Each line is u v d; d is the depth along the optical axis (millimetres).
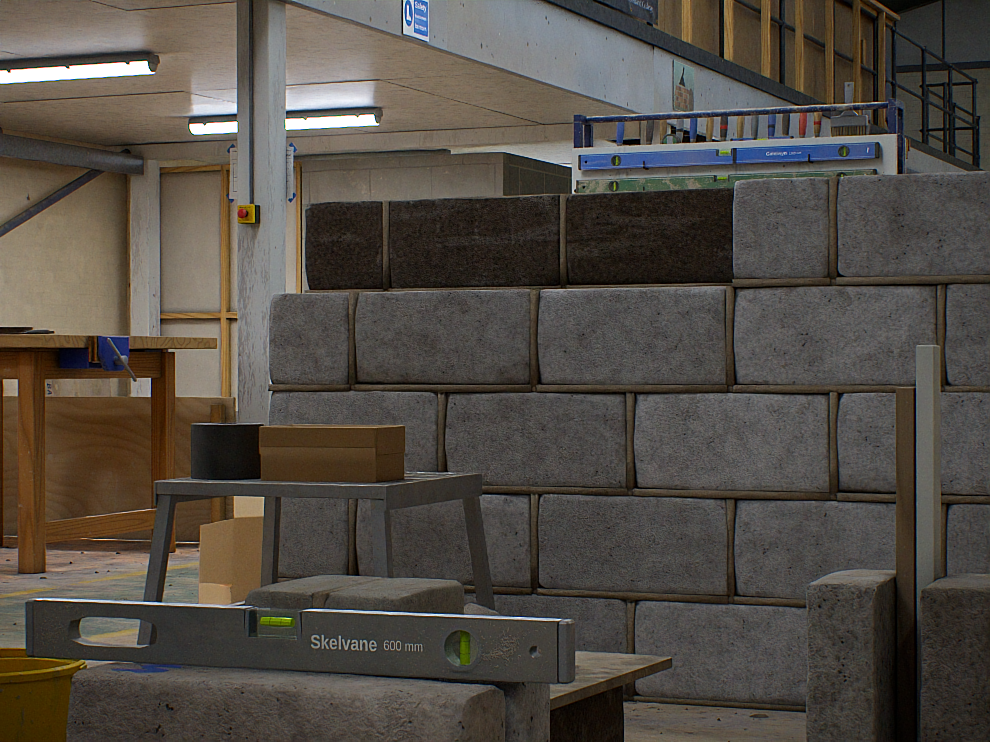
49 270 14194
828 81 16933
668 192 4834
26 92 11902
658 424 4654
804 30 16697
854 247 4485
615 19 12238
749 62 15312
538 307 4769
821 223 4512
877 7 18389
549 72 11372
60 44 10117
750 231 4573
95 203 14691
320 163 14429
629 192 4873
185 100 12247
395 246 5099
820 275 4514
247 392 8715
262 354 8688
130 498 8966
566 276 4932
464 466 4835
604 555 4704
